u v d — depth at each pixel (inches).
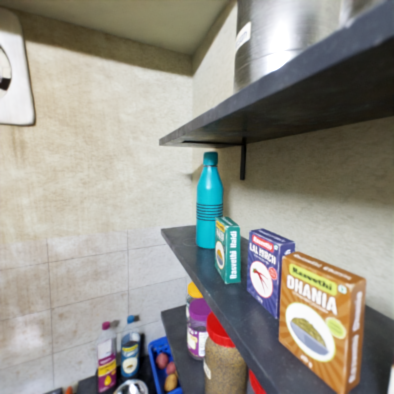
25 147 32.36
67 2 28.56
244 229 26.02
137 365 39.58
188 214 43.43
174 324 28.59
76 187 35.30
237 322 12.08
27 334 35.96
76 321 38.36
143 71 36.71
